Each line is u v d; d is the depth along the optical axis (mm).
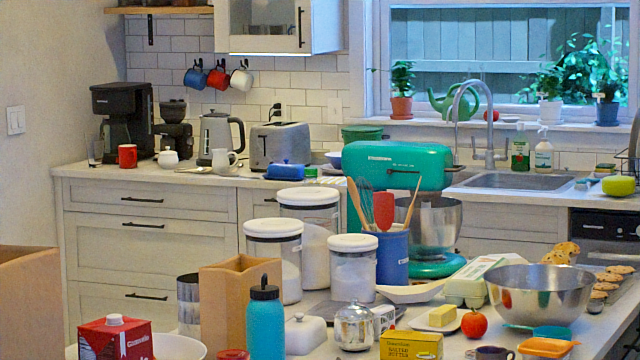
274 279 2618
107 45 5888
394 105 5474
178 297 2876
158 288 5430
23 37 5329
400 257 3282
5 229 5287
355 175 3512
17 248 2215
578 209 4680
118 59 5975
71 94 5655
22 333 2130
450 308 2986
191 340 2569
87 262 5574
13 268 2101
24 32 5334
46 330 2183
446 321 2964
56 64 5544
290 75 5687
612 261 4601
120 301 5532
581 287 2839
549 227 4682
